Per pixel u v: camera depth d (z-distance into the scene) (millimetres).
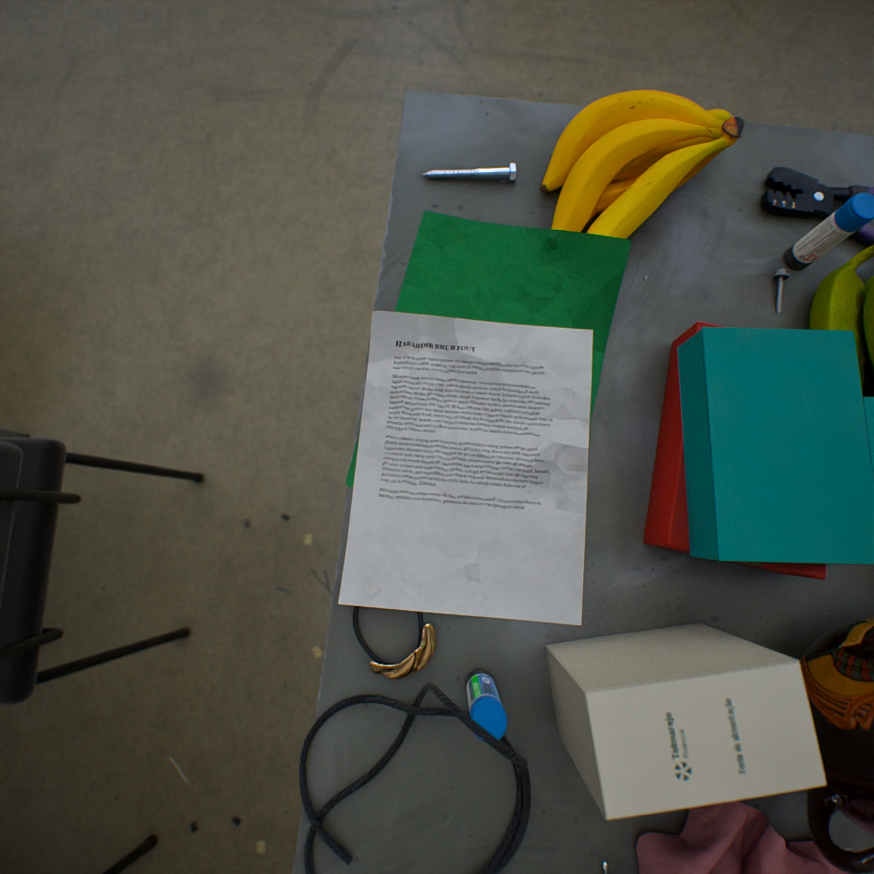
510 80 1561
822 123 1518
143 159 1532
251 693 1254
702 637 417
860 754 340
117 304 1447
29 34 1627
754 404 398
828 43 1572
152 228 1489
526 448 496
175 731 1241
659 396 505
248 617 1287
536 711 454
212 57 1595
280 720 1242
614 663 381
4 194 1519
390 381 510
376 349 514
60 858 1192
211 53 1598
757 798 438
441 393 507
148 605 1296
